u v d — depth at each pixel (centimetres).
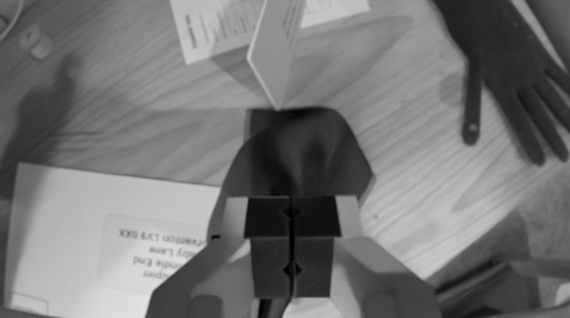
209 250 9.0
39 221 36.9
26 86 39.1
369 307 7.5
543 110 38.5
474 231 38.7
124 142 38.8
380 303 7.6
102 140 38.7
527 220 126.0
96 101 39.1
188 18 40.3
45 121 38.8
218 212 26.2
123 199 37.7
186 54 39.9
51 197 37.4
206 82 39.7
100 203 37.5
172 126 39.1
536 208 126.5
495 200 39.1
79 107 39.0
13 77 39.2
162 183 38.1
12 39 39.7
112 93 39.3
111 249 36.8
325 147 28.8
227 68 39.9
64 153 38.4
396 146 39.5
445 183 39.2
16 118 38.7
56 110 38.9
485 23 38.7
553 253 124.9
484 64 38.7
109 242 36.9
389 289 7.9
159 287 8.0
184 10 40.4
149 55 39.8
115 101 39.2
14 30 39.9
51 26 40.0
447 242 38.5
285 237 9.4
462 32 39.1
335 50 40.4
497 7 38.8
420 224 38.6
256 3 40.7
